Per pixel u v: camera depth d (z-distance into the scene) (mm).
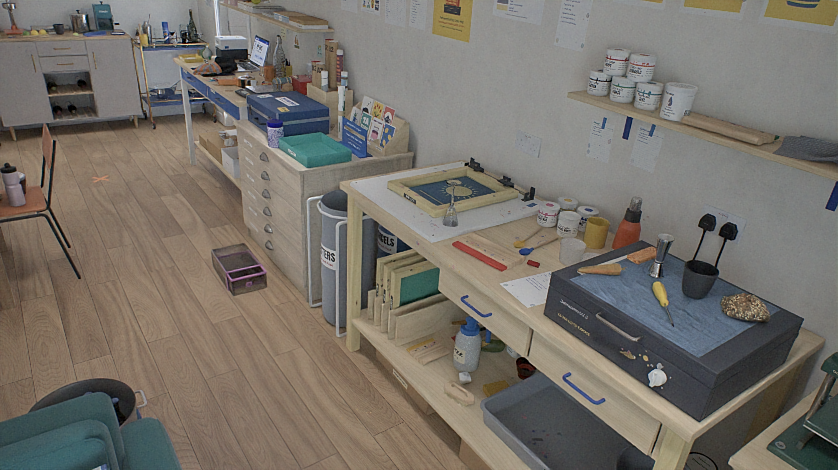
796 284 1739
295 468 2237
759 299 1503
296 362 2790
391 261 2678
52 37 5042
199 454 2265
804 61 1596
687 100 1726
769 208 1756
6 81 4975
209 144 4655
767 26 1653
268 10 4224
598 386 1539
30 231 3765
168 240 3782
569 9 2199
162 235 3837
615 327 1430
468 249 1999
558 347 1605
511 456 2106
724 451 2060
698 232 1963
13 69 4969
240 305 3182
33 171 4647
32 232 3755
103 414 1458
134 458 1511
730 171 1829
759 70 1696
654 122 1778
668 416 1352
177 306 3134
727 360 1312
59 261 3462
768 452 1406
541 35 2339
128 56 5435
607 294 1532
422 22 2959
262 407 2511
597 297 1517
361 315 2832
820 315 1702
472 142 2838
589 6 2124
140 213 4105
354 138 3180
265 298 3259
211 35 5830
